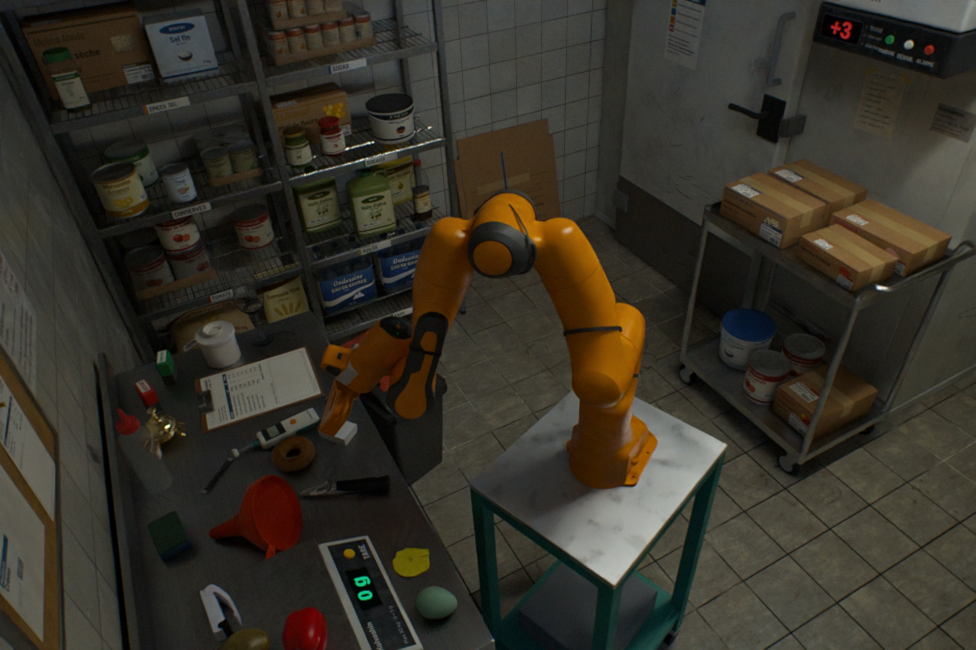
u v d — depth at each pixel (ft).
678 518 8.163
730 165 9.741
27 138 6.900
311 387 6.081
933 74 6.152
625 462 4.815
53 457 3.978
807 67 8.398
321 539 4.849
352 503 5.082
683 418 9.417
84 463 4.702
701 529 5.714
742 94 9.123
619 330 4.334
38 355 4.540
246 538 4.888
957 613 7.072
